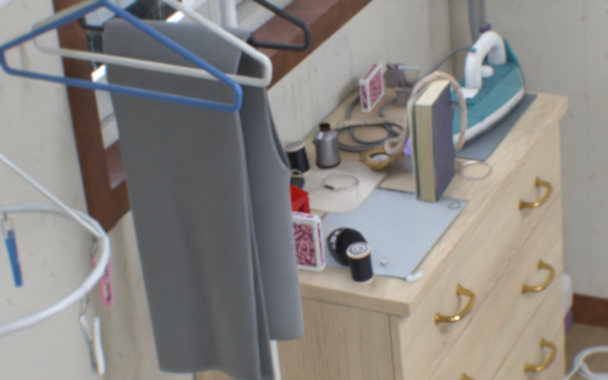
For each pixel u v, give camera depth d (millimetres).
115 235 2456
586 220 3654
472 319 2740
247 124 2173
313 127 3040
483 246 2745
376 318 2456
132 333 2535
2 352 2222
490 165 2788
